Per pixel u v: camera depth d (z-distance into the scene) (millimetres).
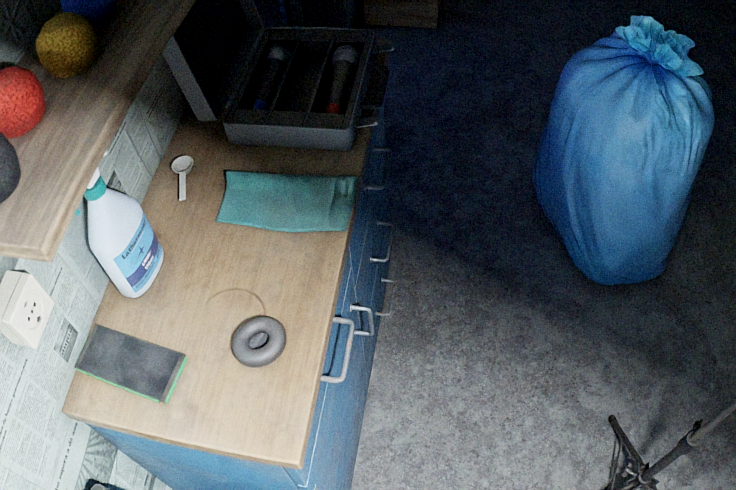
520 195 1936
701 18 2514
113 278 808
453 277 1780
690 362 1570
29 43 609
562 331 1660
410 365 1633
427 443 1508
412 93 2231
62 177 482
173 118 1027
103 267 792
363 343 1346
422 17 2426
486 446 1492
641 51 1300
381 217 1437
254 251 883
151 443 817
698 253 1773
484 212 1905
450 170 2009
